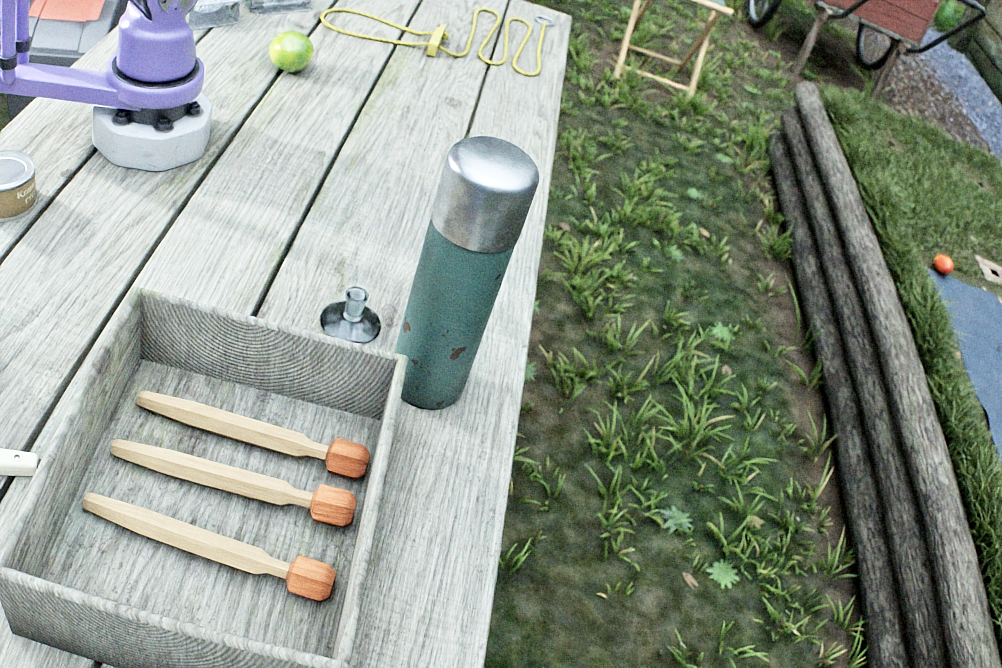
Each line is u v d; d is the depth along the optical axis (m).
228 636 0.540
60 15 1.698
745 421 2.112
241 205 0.993
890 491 1.781
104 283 0.848
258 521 0.701
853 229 2.316
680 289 2.431
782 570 1.801
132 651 0.562
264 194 1.019
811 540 1.888
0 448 0.663
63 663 0.572
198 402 0.768
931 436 1.725
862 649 1.701
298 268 0.943
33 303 0.802
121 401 0.744
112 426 0.723
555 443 1.894
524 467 1.816
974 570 1.468
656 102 3.278
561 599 1.617
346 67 1.291
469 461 0.820
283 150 1.093
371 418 0.812
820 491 1.971
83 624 0.544
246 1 1.296
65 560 0.622
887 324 2.005
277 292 0.908
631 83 3.276
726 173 3.018
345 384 0.785
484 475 0.813
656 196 2.760
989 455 1.650
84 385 0.645
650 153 2.959
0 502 0.658
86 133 1.014
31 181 0.871
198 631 0.536
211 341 0.762
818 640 1.692
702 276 2.509
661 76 3.479
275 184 1.038
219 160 1.044
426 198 1.099
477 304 0.764
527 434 1.891
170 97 0.951
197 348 0.769
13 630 0.569
